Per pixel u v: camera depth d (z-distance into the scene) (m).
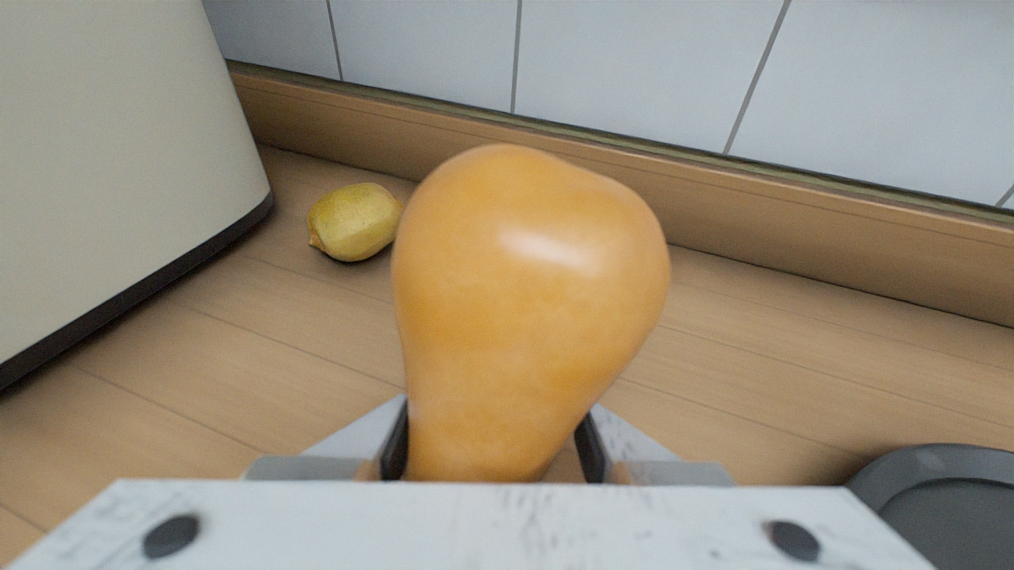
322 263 0.257
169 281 0.221
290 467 0.081
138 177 0.195
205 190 0.229
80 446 0.158
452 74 0.302
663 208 0.290
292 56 0.340
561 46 0.267
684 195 0.280
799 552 0.055
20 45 0.149
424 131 0.321
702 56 0.244
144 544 0.052
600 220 0.076
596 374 0.084
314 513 0.060
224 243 0.248
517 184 0.079
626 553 0.055
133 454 0.157
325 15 0.310
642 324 0.085
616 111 0.278
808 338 0.237
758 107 0.249
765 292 0.268
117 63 0.178
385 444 0.099
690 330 0.235
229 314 0.217
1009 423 0.200
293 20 0.321
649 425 0.184
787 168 0.265
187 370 0.188
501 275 0.074
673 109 0.265
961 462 0.159
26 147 0.156
